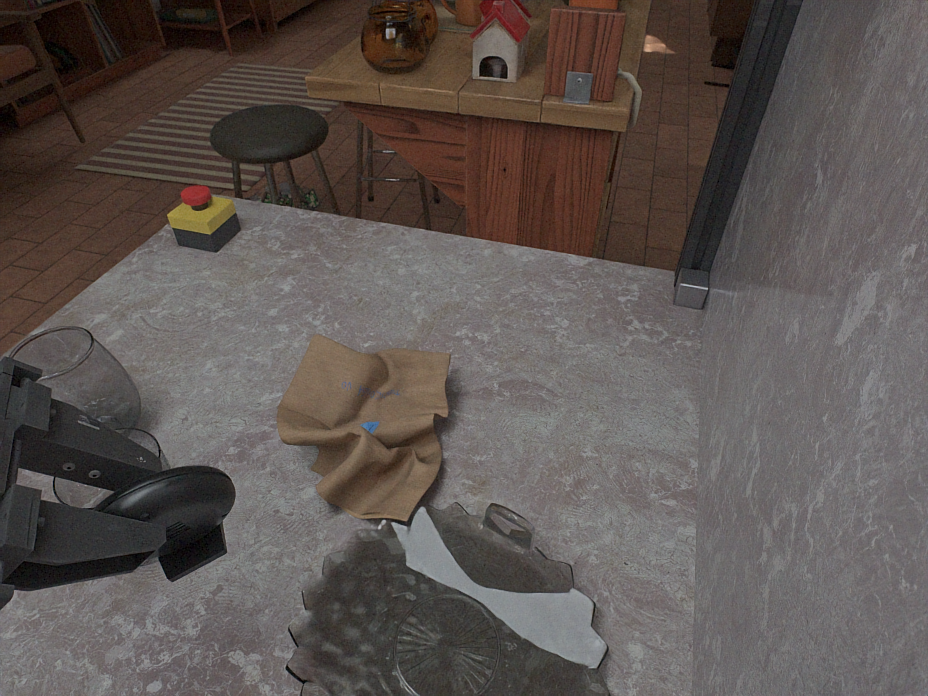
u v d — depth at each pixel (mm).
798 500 328
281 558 541
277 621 500
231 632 494
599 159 1014
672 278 850
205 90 3455
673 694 460
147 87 3507
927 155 264
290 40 4158
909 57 305
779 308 442
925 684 191
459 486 597
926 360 230
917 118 281
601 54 900
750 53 623
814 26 515
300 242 917
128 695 459
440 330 768
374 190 2610
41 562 280
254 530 562
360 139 2108
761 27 605
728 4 3569
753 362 483
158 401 680
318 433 558
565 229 1120
